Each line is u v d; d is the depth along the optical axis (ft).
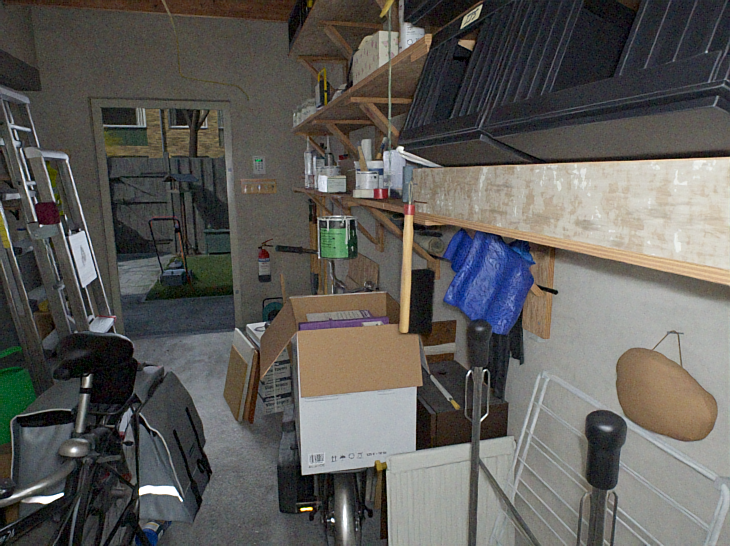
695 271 1.484
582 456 3.937
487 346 3.500
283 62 14.501
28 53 12.367
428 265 6.640
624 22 2.146
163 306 18.622
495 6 2.332
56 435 5.214
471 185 2.813
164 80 13.780
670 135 1.389
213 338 14.892
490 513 4.819
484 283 3.818
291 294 15.821
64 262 7.152
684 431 2.800
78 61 13.170
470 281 3.838
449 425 4.812
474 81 2.351
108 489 5.775
